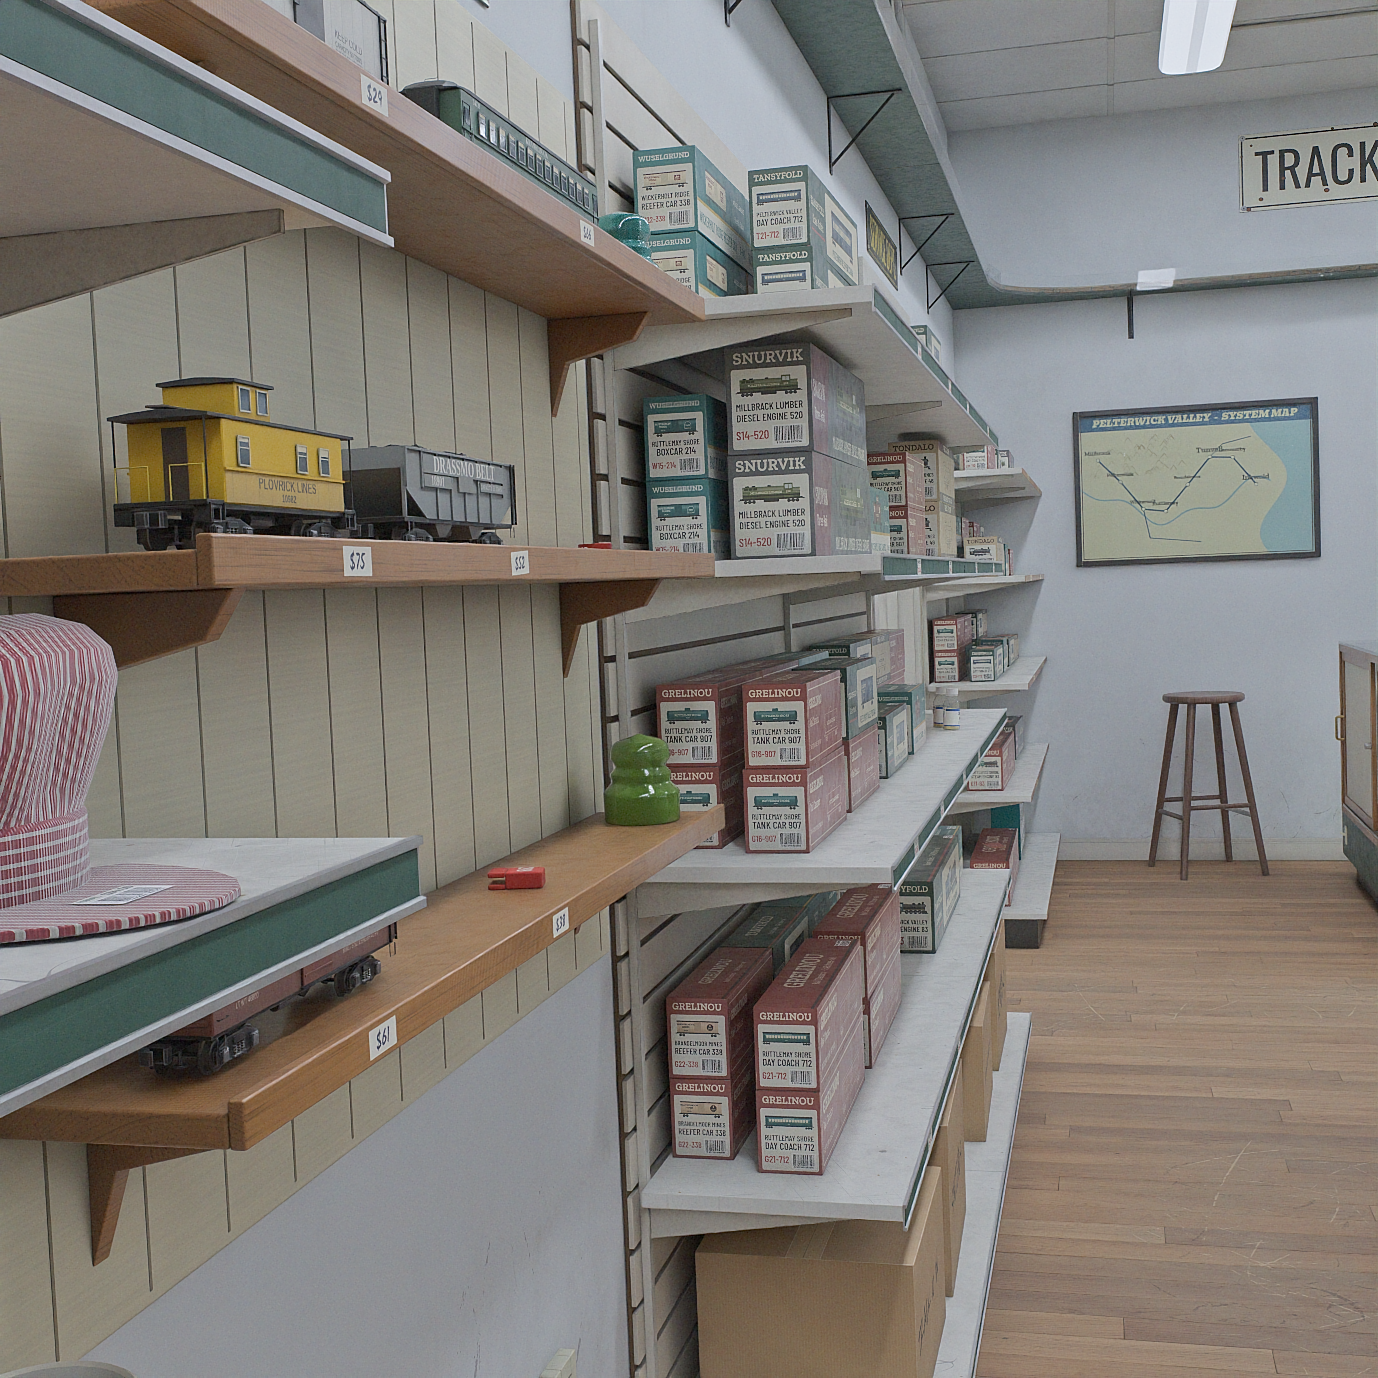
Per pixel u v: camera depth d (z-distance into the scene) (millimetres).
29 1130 922
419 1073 1509
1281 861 7140
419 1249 1529
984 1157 3317
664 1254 2292
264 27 941
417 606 1532
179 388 1007
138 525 945
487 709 1698
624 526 2192
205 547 873
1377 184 6906
